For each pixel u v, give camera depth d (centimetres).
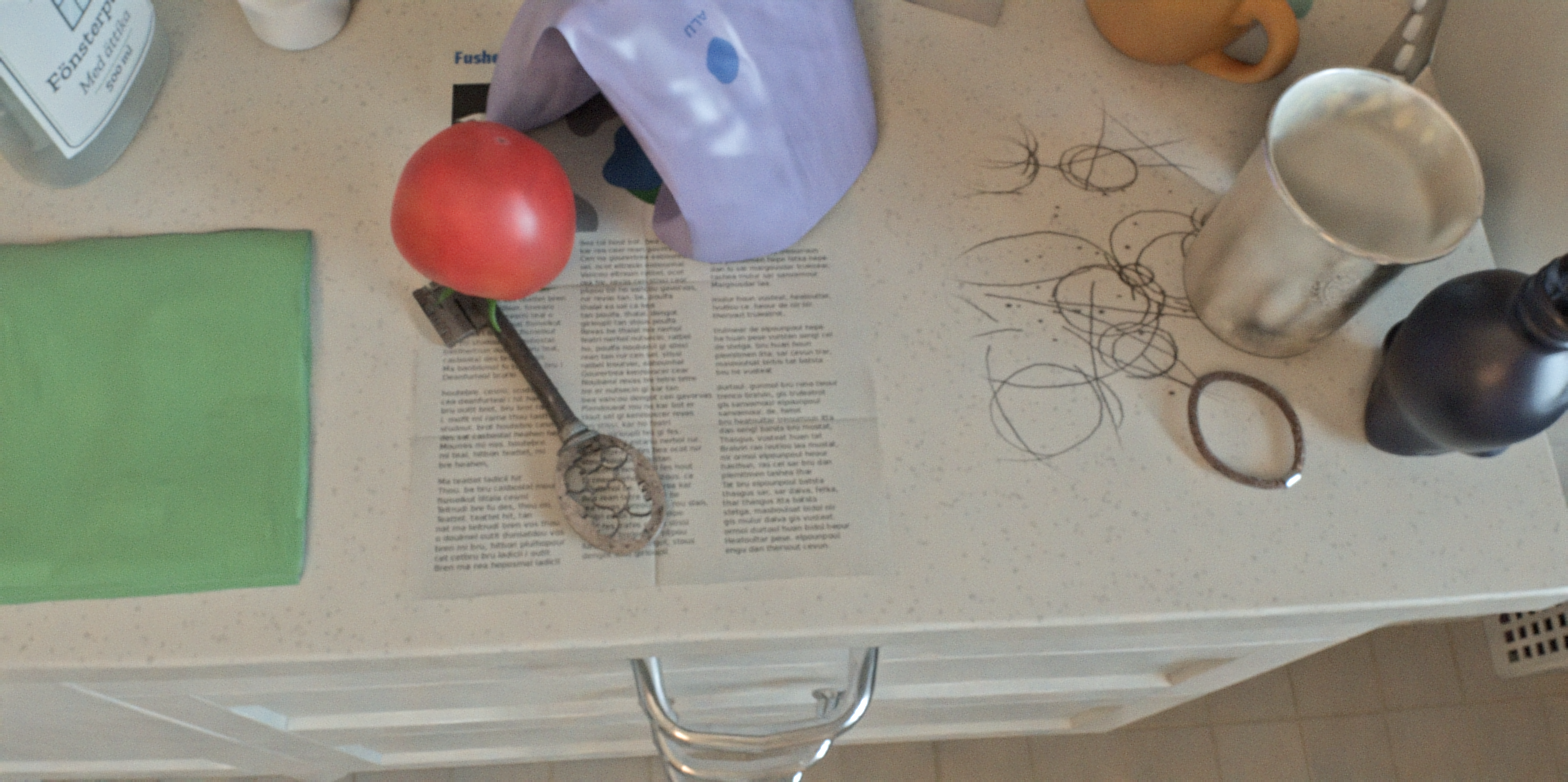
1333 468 42.9
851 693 48.6
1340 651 128.1
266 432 41.1
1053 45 49.5
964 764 121.8
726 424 42.4
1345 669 127.3
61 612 38.8
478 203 37.6
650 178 46.2
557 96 42.5
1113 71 49.2
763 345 43.7
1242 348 44.2
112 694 53.4
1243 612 40.8
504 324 42.6
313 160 45.8
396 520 40.5
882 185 46.6
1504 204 50.1
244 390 41.6
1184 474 42.5
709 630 39.6
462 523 40.6
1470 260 46.6
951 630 40.3
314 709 65.2
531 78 40.6
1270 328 42.3
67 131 42.0
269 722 64.6
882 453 42.3
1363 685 126.8
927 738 91.4
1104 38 48.6
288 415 41.4
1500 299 35.7
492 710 68.1
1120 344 44.4
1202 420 43.4
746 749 47.6
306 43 47.2
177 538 39.4
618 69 37.3
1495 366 35.4
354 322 43.3
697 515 41.1
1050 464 42.5
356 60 47.6
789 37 41.2
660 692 48.2
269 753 76.6
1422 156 39.7
